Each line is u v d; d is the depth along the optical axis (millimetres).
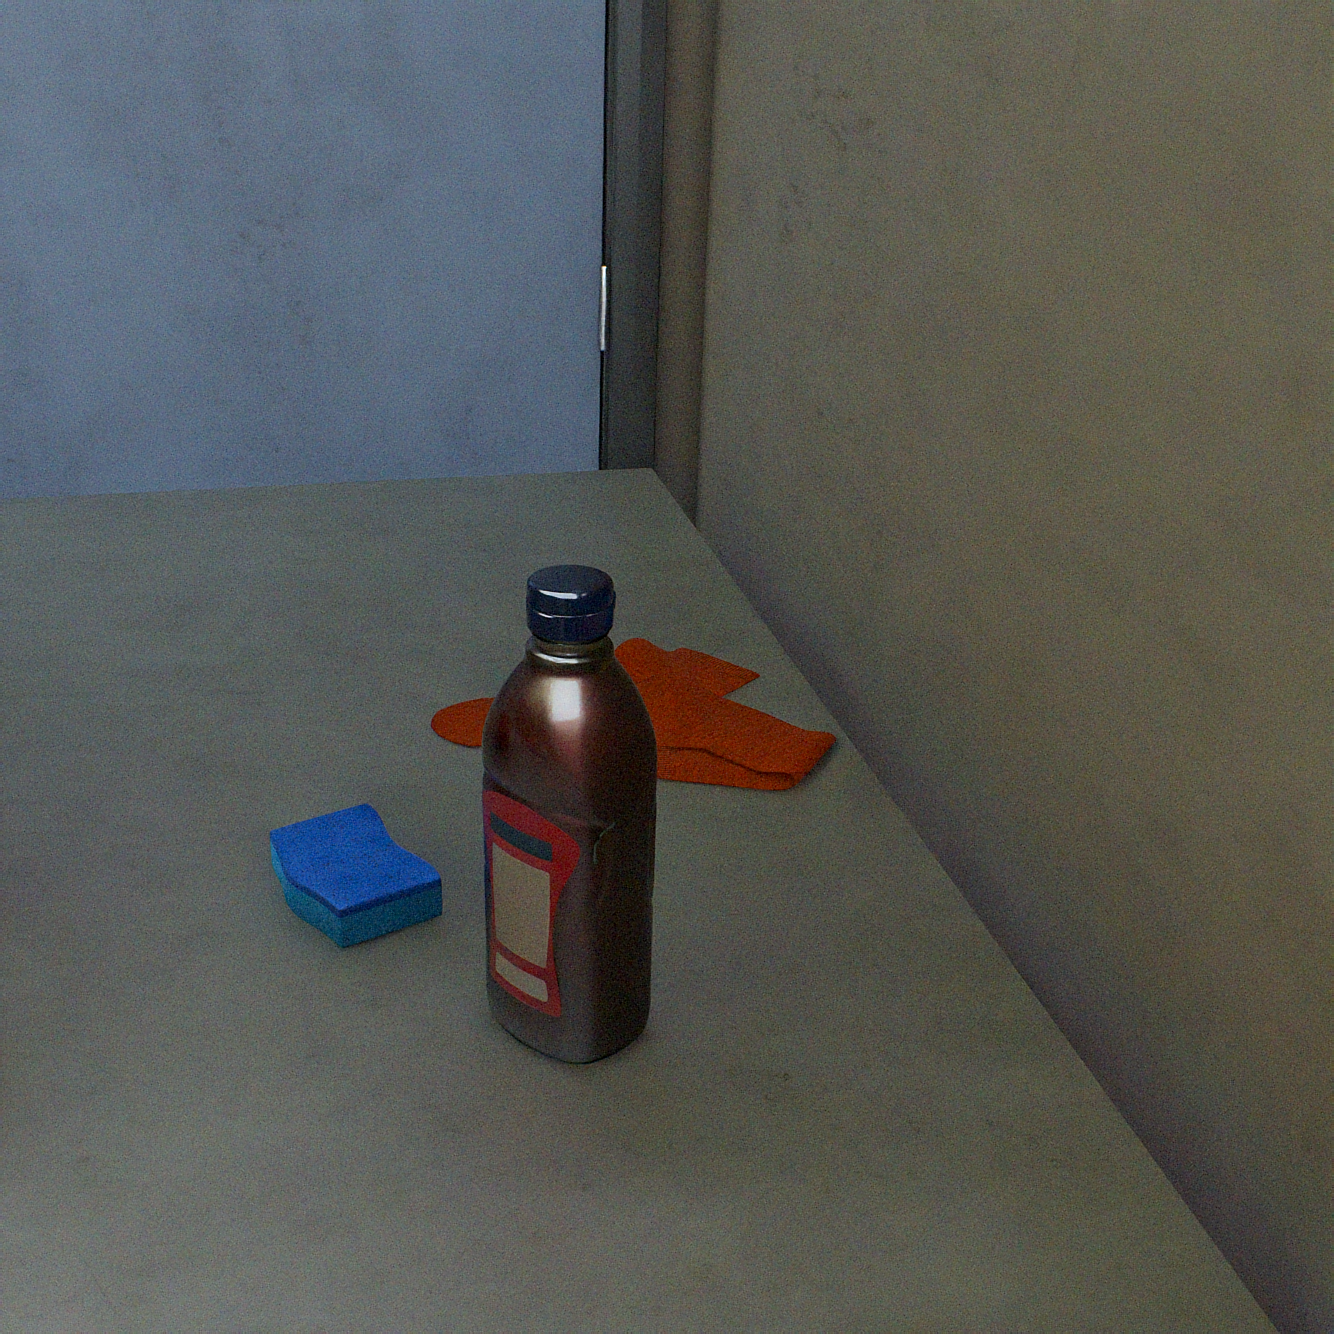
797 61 1409
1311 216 731
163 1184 727
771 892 962
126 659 1224
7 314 1605
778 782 1079
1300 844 775
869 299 1282
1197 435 837
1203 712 851
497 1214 718
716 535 1790
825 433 1409
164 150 1576
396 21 1577
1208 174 809
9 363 1625
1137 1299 684
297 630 1282
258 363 1684
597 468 1821
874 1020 854
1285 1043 798
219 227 1618
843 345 1348
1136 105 871
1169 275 852
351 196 1636
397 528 1497
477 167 1653
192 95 1561
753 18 1523
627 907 784
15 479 1674
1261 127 763
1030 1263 701
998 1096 801
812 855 1001
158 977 867
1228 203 794
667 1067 814
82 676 1195
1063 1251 708
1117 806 949
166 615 1301
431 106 1617
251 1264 686
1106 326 921
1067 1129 780
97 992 853
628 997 808
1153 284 868
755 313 1586
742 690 1210
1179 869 886
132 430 1682
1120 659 933
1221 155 797
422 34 1587
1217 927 852
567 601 727
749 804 1056
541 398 1771
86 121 1548
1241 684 814
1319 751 755
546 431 1788
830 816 1045
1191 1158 893
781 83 1456
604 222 1713
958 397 1129
